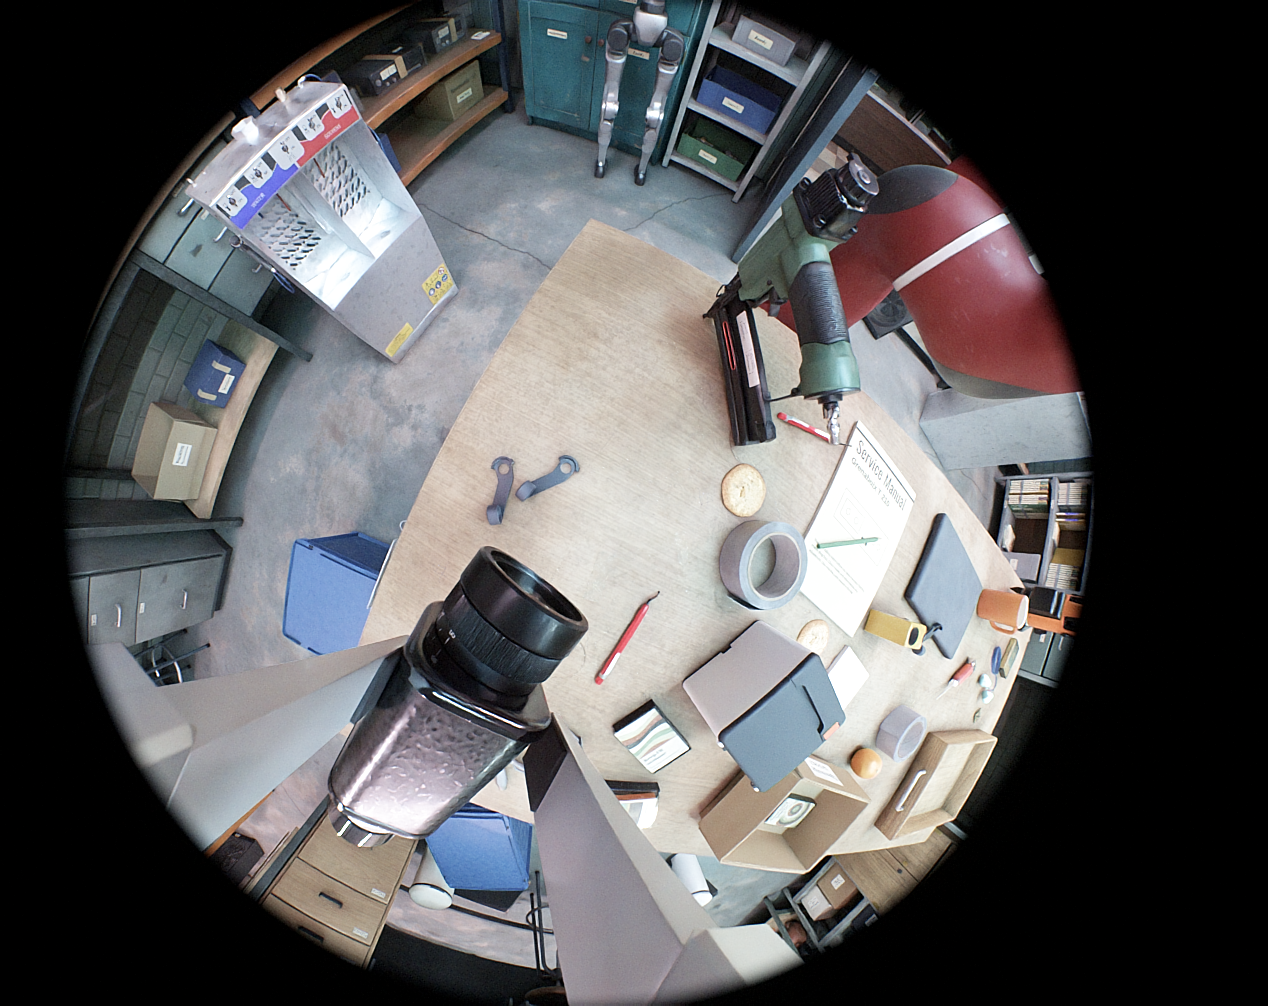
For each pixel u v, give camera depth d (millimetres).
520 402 338
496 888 759
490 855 768
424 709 69
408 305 946
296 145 333
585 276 347
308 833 657
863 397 369
